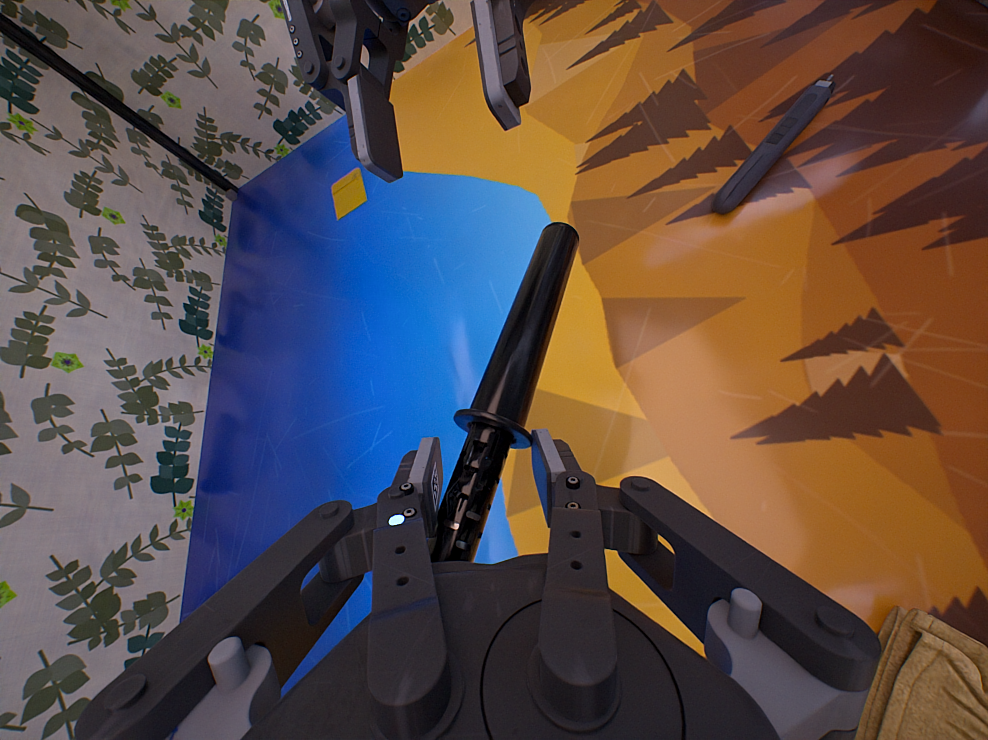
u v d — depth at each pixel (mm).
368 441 510
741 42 478
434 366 506
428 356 516
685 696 56
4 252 511
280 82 756
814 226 373
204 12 644
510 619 70
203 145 828
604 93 544
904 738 229
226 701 65
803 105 395
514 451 422
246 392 652
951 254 322
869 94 393
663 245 431
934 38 386
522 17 140
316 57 161
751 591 72
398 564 77
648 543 105
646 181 468
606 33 583
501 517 404
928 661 235
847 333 334
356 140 156
